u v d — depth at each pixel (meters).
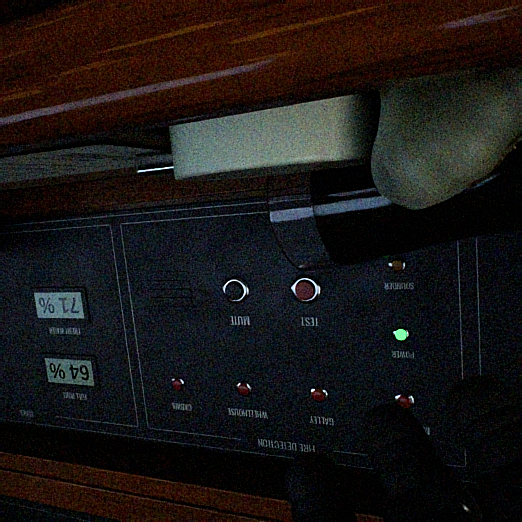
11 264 0.568
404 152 0.123
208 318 0.475
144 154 0.242
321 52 0.056
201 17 0.061
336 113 0.142
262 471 0.467
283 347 0.449
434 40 0.052
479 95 0.113
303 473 0.106
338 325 0.424
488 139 0.113
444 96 0.117
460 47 0.052
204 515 0.460
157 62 0.064
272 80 0.060
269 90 0.061
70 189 0.496
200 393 0.494
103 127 0.073
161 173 0.242
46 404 0.585
